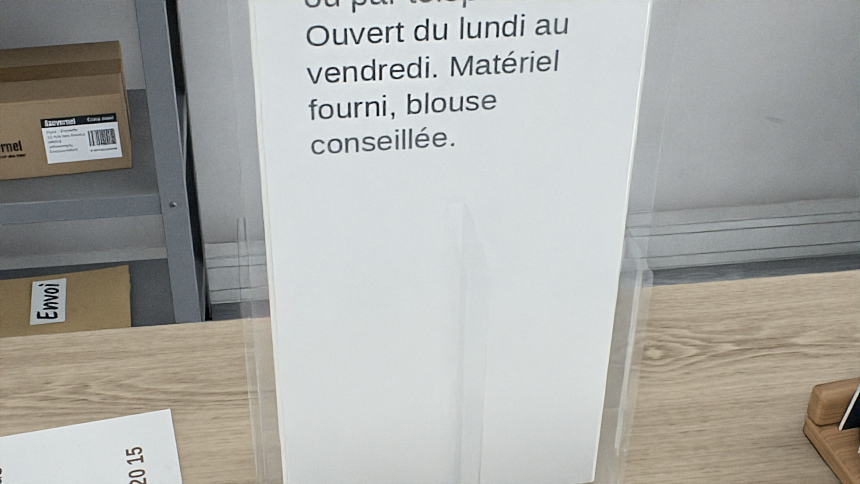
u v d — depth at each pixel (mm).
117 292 1993
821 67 2210
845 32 2177
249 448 417
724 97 2213
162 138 1645
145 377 447
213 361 455
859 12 2159
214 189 2154
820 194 2368
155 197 1698
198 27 1983
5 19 1926
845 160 2333
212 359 456
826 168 2336
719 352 465
